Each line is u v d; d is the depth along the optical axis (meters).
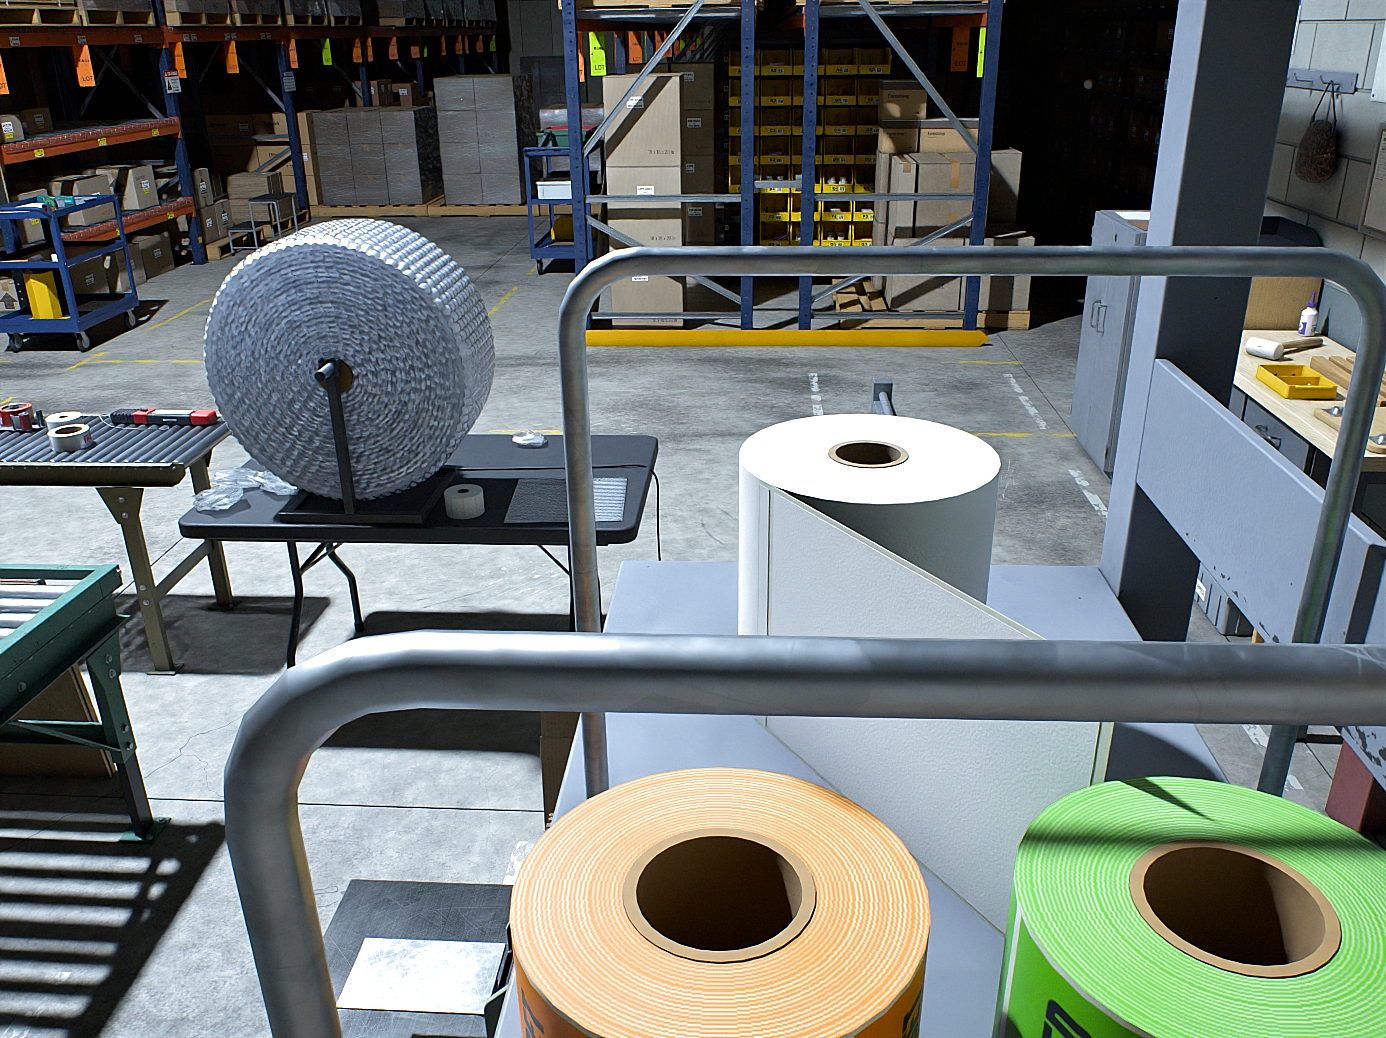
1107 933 0.243
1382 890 0.253
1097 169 9.657
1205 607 3.771
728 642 0.108
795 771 0.428
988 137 6.649
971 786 0.345
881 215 7.718
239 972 2.388
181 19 9.763
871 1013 0.225
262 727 0.112
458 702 0.110
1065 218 10.731
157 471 3.268
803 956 0.239
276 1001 0.127
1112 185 9.160
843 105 8.467
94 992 2.338
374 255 2.664
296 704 0.111
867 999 0.228
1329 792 2.802
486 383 2.951
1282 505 0.379
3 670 2.249
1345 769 2.727
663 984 0.232
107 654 2.615
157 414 3.561
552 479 3.189
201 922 2.525
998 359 6.698
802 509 0.394
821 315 7.172
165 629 3.788
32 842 2.782
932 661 0.106
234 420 2.864
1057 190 10.978
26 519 4.681
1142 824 0.276
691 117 8.290
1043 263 0.297
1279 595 0.381
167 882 2.647
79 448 3.367
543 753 2.207
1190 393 0.463
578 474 0.330
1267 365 3.298
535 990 0.234
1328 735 3.122
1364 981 0.229
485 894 1.456
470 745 3.149
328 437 2.870
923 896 0.255
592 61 7.827
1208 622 3.727
